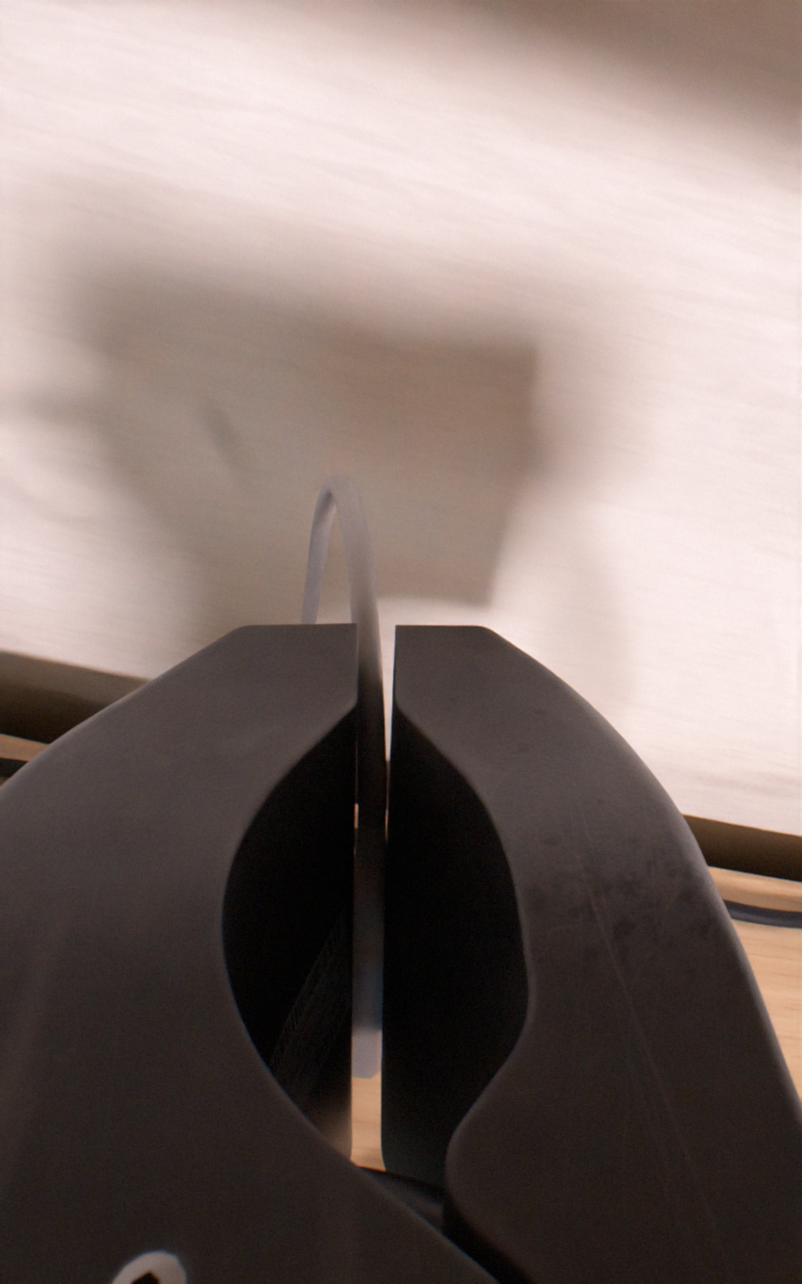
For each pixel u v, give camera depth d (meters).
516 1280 0.056
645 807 0.092
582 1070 0.067
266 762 0.094
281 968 0.100
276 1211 0.056
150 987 0.068
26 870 0.077
